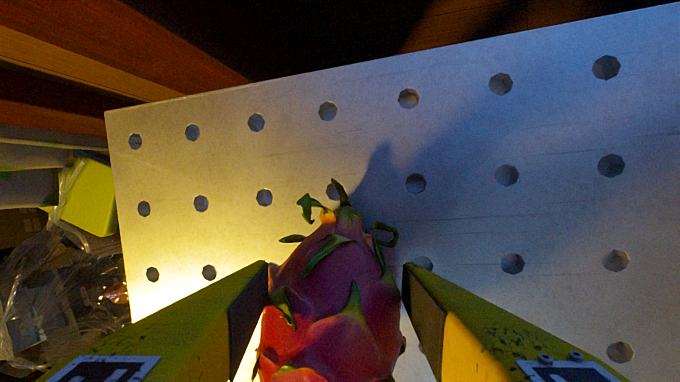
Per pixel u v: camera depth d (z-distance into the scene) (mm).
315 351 122
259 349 137
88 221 798
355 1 994
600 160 174
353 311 127
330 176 198
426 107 182
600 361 68
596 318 169
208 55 365
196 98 216
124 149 234
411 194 187
